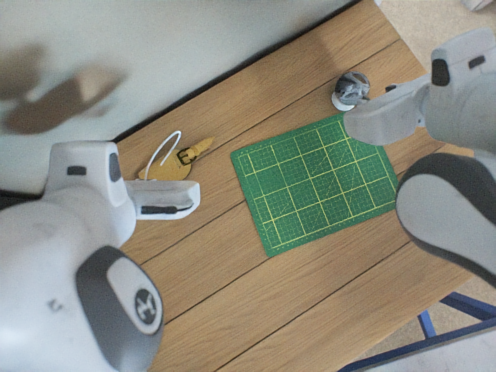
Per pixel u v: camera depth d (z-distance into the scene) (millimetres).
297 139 582
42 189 616
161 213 344
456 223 243
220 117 592
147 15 367
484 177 240
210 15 431
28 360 187
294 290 544
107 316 214
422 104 393
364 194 567
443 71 320
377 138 394
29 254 192
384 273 548
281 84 602
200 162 579
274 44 620
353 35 617
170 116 593
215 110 594
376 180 570
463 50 311
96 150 294
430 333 1033
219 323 536
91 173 292
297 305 540
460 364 620
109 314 215
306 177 572
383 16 623
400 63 608
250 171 574
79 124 488
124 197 314
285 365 526
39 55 333
